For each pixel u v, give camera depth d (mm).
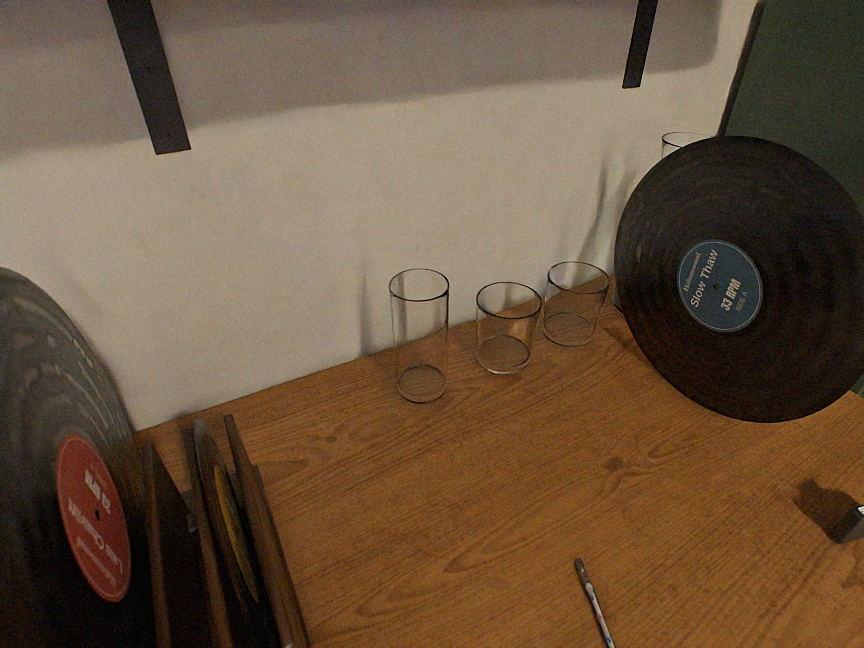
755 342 478
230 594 311
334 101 471
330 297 592
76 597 218
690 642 369
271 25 412
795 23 623
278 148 470
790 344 445
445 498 475
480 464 507
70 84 368
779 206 422
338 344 637
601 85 613
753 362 486
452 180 585
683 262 532
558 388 595
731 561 420
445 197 593
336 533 446
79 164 399
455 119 543
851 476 487
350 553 430
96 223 429
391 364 633
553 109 598
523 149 610
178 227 465
